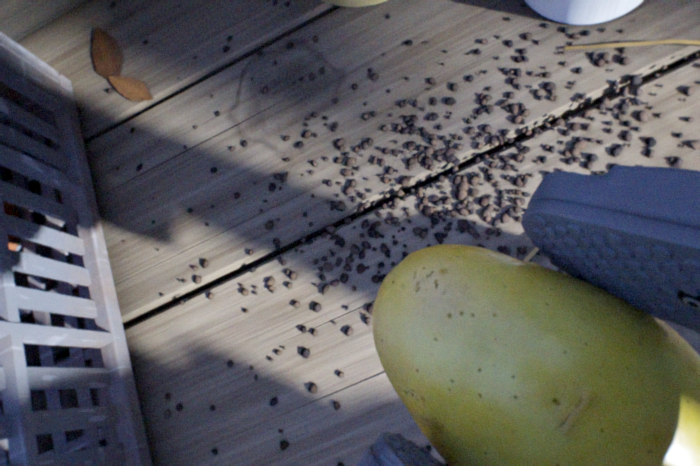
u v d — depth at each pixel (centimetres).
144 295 33.2
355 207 31.1
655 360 10.2
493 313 10.5
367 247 30.0
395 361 11.4
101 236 33.6
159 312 32.8
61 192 35.5
